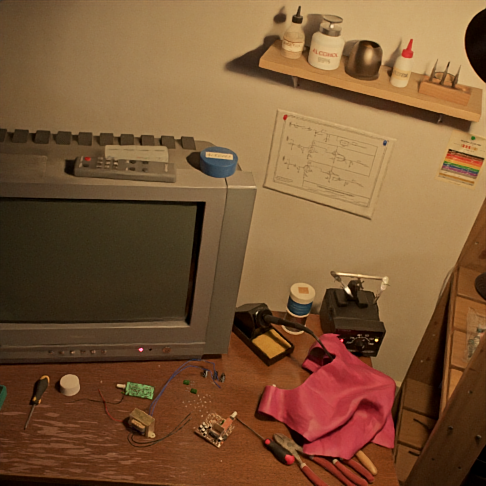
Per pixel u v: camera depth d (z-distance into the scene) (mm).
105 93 1608
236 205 1192
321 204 1594
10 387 1344
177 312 1367
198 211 1208
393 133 1431
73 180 1120
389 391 1373
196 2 1402
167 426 1317
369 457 1321
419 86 1284
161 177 1140
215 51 1453
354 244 1631
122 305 1326
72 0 1492
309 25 1354
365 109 1420
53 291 1273
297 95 1451
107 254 1232
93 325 1344
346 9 1312
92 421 1304
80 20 1515
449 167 1429
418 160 1448
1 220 1154
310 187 1575
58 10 1518
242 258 1276
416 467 1272
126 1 1452
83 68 1587
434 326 1648
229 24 1407
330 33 1248
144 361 1444
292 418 1334
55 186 1110
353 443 1304
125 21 1480
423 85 1245
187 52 1476
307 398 1337
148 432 1281
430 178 1464
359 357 1537
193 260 1279
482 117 1349
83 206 1158
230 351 1500
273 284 1791
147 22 1465
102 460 1239
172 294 1329
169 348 1402
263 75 1449
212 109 1539
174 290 1322
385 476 1291
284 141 1526
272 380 1448
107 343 1376
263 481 1248
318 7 1327
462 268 1518
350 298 1537
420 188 1486
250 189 1173
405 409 1702
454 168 1426
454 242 1538
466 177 1429
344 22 1328
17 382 1356
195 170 1196
